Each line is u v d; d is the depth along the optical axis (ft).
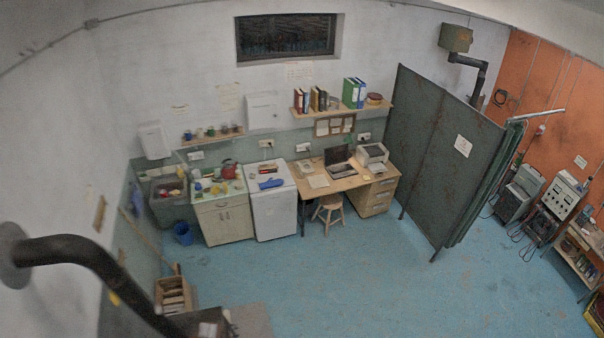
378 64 9.670
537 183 9.805
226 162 9.991
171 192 9.080
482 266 9.770
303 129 10.330
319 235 11.180
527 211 11.479
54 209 3.574
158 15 6.163
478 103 12.752
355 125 11.107
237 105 8.779
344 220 11.868
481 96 12.561
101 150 6.149
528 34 9.879
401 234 11.276
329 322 8.217
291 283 9.374
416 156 10.151
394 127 11.182
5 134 2.445
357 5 7.979
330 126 10.641
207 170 9.478
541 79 9.924
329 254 10.445
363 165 10.788
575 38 2.627
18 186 2.661
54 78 3.922
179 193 9.079
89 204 4.991
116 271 2.992
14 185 2.566
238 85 8.373
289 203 9.795
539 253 9.987
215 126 8.947
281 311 8.482
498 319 7.786
